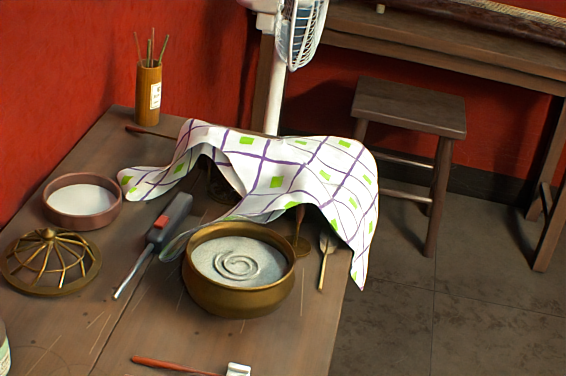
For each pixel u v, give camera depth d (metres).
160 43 1.357
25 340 0.717
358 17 2.044
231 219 0.833
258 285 0.770
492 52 1.975
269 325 0.788
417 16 2.133
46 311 0.757
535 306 2.195
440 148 2.378
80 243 0.817
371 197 1.041
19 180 0.891
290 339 0.774
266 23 1.571
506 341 2.046
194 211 0.945
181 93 1.594
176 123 1.134
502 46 2.027
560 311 2.188
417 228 2.472
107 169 1.001
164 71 1.427
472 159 2.612
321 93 2.594
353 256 0.931
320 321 0.803
